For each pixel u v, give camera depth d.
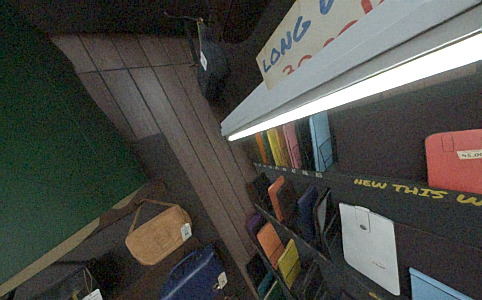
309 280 0.285
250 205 0.712
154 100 0.507
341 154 0.291
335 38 0.118
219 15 0.212
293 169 0.385
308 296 0.281
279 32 0.169
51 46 0.275
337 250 0.300
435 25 0.075
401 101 0.204
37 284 0.323
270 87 0.227
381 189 0.208
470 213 0.138
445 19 0.068
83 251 0.374
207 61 0.382
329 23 0.123
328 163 0.337
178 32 0.564
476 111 0.142
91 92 0.412
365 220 0.229
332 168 0.328
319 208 0.254
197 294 0.430
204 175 0.591
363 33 0.101
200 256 0.480
